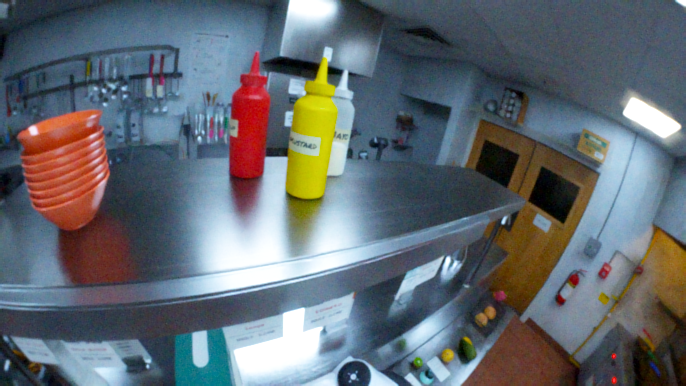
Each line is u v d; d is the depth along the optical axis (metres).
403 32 2.117
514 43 1.306
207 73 1.924
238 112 0.300
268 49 1.875
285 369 0.508
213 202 0.267
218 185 0.309
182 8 1.411
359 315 0.735
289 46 1.504
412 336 0.785
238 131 0.312
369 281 0.275
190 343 0.363
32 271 0.060
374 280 0.281
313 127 0.287
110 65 1.196
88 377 0.179
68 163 0.101
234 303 0.175
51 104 0.807
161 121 1.845
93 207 0.147
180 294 0.143
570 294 1.722
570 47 0.847
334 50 1.706
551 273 2.060
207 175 0.329
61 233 0.114
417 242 0.301
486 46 1.651
